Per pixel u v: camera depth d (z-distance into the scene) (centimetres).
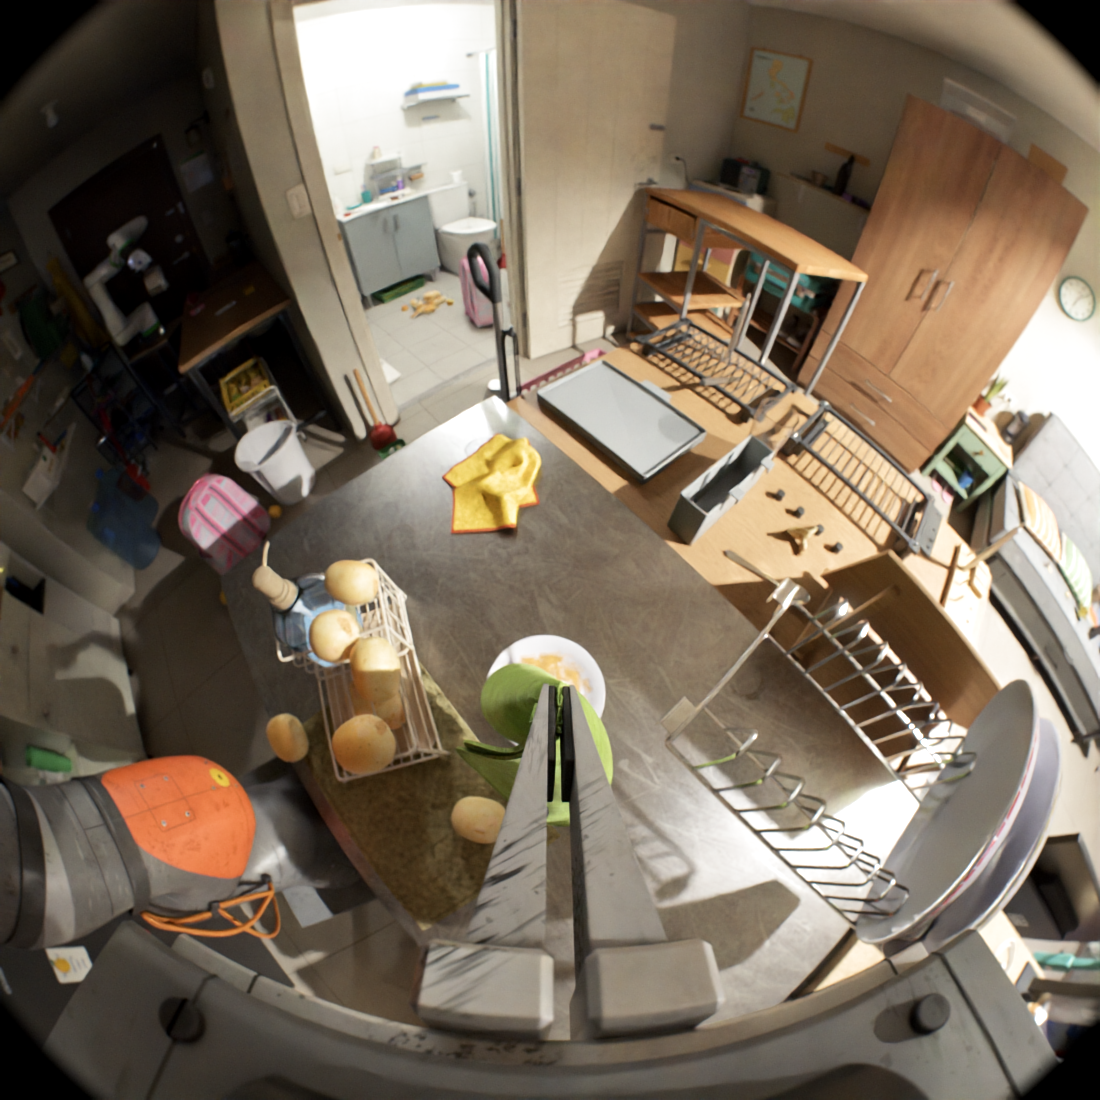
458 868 42.2
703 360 99.8
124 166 74.0
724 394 87.3
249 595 60.8
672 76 108.2
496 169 218.7
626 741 51.5
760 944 34.9
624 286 204.6
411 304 254.5
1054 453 103.6
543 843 5.7
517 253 163.3
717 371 91.9
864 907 19.8
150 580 146.7
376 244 219.7
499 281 79.6
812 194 154.8
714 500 75.6
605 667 56.6
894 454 182.3
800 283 174.6
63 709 65.3
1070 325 67.6
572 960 35.8
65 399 97.9
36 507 77.6
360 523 68.2
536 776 7.4
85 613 106.7
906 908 14.8
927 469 179.8
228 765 110.1
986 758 18.6
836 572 56.4
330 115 136.9
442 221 251.0
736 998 30.3
